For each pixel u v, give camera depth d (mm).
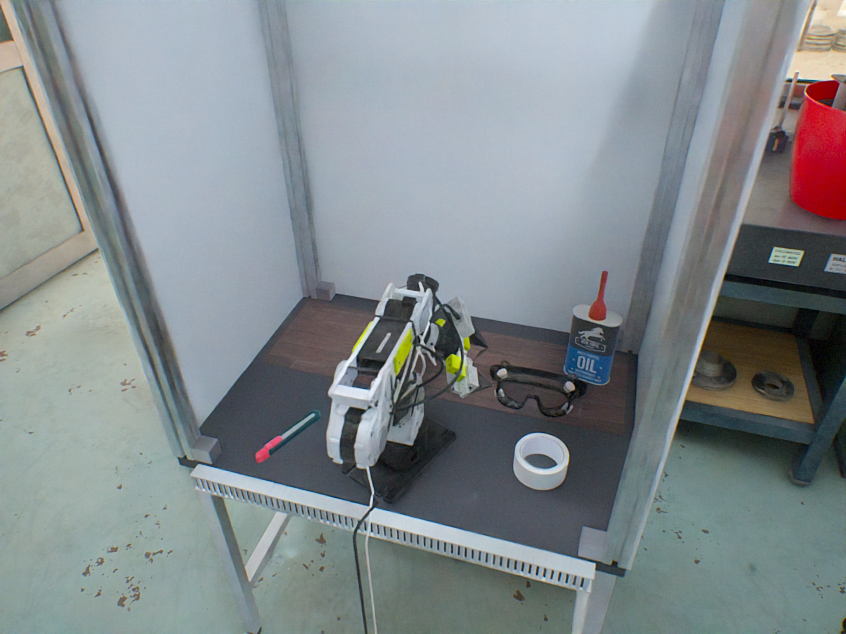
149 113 1036
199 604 1762
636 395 1383
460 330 1155
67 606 1762
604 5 1140
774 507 1996
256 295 1467
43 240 3016
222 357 1370
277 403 1383
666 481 2081
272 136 1419
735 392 2093
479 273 1547
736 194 659
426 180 1444
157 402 1177
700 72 1121
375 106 1377
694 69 1129
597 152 1295
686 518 1968
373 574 1829
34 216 2946
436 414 1351
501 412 1354
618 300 1478
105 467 2153
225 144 1253
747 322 2396
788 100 1891
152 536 1937
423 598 1769
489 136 1341
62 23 804
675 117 1175
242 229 1363
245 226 1373
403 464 1206
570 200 1371
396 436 1187
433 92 1322
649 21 1134
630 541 1018
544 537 1111
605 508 1158
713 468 2122
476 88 1291
